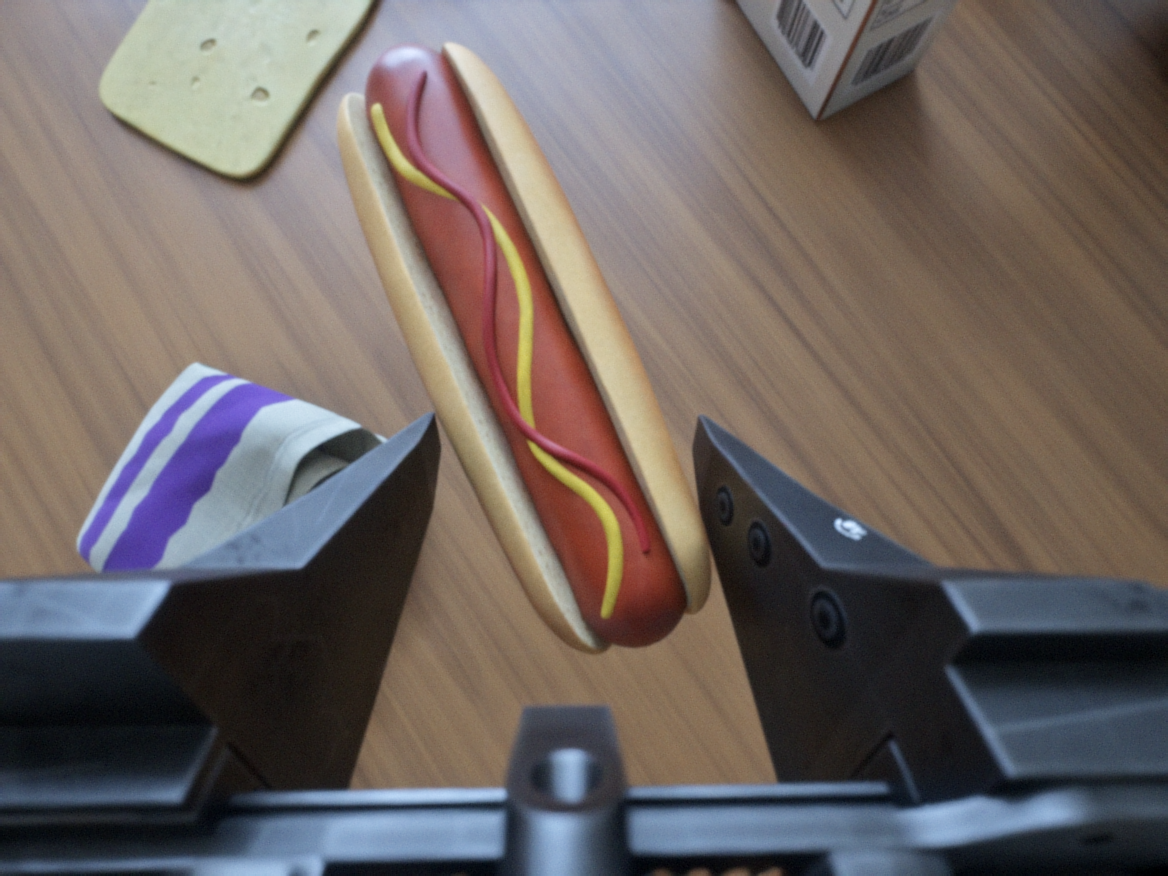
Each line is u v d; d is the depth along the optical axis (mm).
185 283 212
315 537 79
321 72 216
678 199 208
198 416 180
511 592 195
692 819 51
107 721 58
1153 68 206
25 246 216
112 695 54
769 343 201
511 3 220
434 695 192
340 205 213
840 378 198
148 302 212
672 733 187
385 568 100
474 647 193
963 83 209
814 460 195
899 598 62
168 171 218
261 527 81
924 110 208
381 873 51
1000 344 197
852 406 197
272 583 68
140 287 213
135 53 220
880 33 178
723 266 205
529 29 218
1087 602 54
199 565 73
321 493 90
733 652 189
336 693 86
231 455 179
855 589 70
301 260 211
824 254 204
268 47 218
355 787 189
